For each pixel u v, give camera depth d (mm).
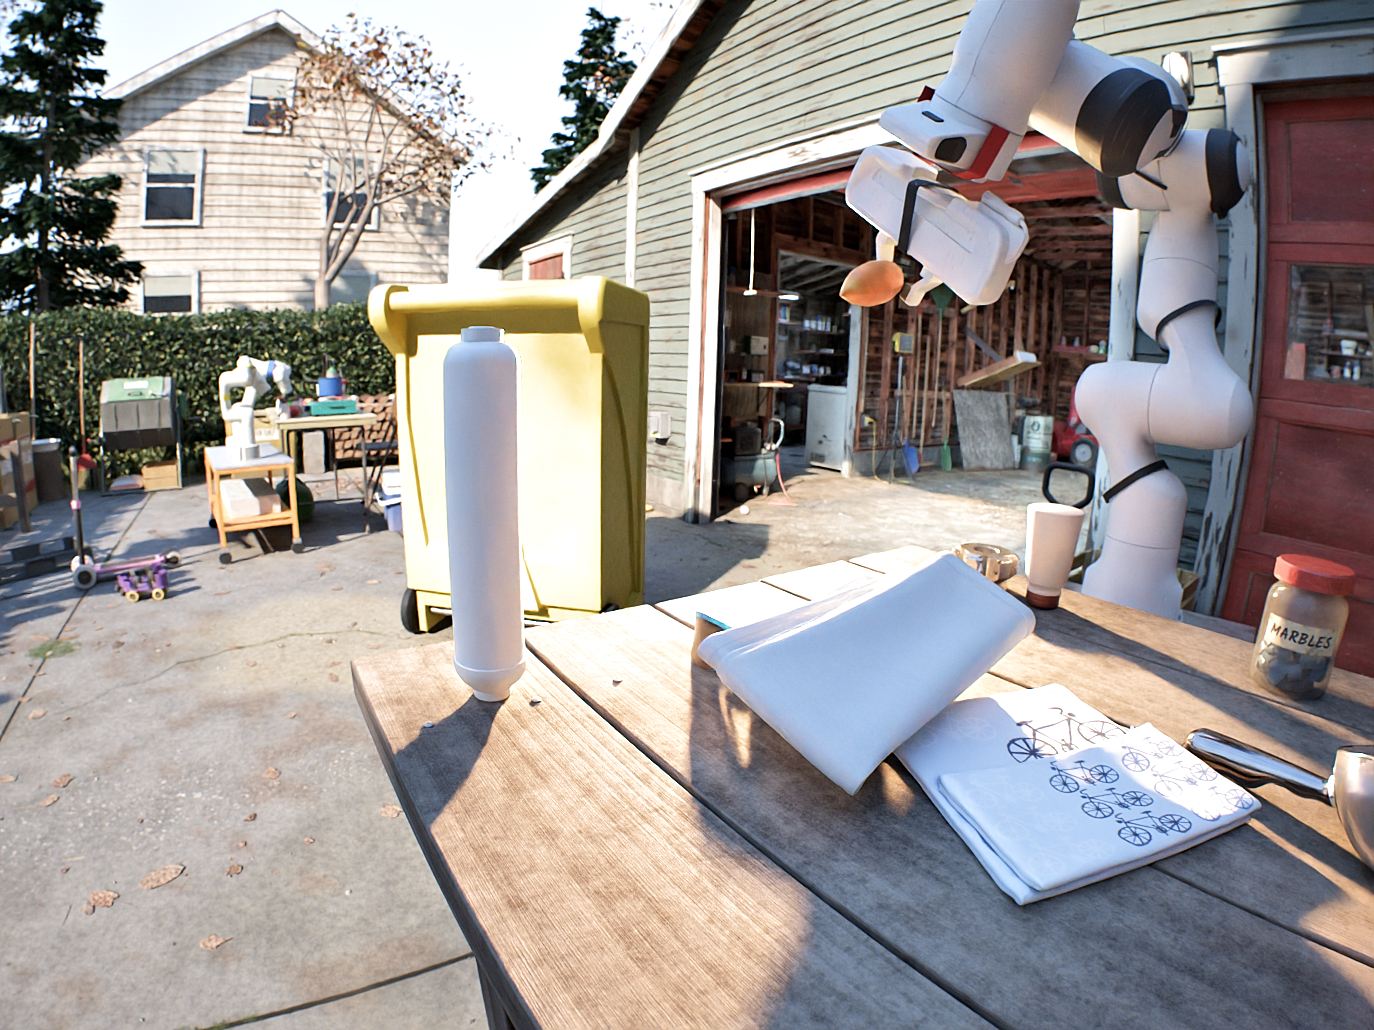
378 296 2025
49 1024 668
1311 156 1503
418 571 2353
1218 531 1843
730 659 398
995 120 470
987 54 441
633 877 295
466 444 410
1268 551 1797
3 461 3414
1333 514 1612
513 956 241
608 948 249
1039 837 291
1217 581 1852
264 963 933
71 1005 719
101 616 2303
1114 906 253
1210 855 274
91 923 901
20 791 1196
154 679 1876
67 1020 689
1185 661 516
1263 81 1479
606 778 376
